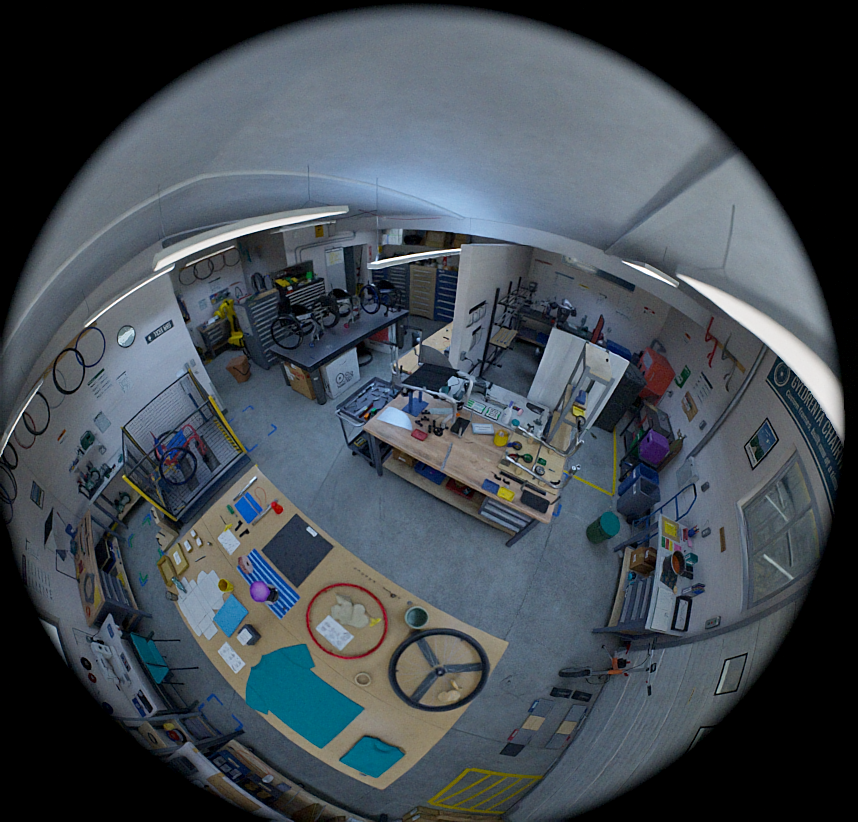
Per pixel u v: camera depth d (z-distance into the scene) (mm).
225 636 919
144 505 2149
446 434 2264
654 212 556
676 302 1984
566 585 1986
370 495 2773
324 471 2964
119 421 1753
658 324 3453
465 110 374
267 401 3858
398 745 559
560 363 2247
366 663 1001
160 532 1844
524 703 1117
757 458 675
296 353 3373
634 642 1201
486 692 1272
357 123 494
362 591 1346
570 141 384
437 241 4724
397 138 678
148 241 1013
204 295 4383
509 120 383
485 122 440
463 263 2104
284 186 1293
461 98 294
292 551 1480
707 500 1302
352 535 2422
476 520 2588
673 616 845
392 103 350
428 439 2216
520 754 617
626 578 1705
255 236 3873
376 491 2813
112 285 987
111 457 1675
